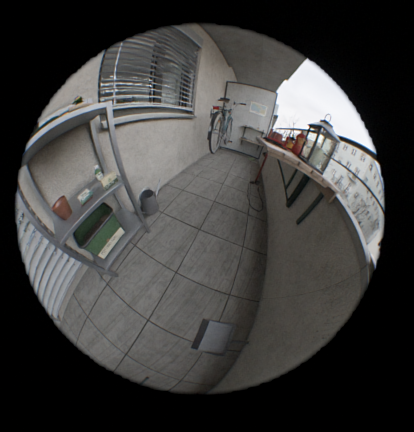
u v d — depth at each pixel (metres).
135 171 0.773
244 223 0.981
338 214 0.192
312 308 0.127
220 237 0.856
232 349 0.249
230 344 0.282
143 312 0.398
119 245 0.544
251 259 0.729
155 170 1.014
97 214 0.495
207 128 1.714
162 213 0.973
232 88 1.420
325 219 0.271
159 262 0.664
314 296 0.158
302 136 0.338
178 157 1.311
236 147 2.540
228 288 0.575
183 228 0.886
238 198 1.237
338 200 0.194
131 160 0.685
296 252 0.417
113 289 0.445
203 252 0.755
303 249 0.370
